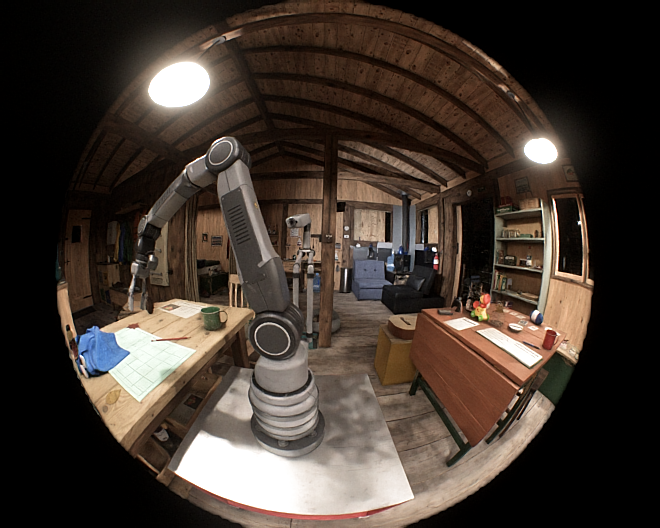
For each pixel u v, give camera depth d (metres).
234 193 0.281
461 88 0.817
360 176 3.156
